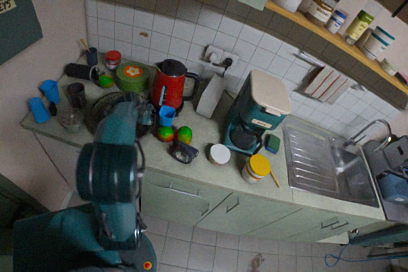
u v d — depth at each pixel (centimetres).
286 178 92.2
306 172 99.3
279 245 162.5
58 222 41.8
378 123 116.2
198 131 92.4
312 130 121.9
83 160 23.9
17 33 47.6
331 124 125.5
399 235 132.8
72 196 134.5
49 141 77.8
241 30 88.1
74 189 127.8
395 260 179.6
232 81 112.2
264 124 74.7
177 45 98.7
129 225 36.3
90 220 44.9
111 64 94.4
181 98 90.6
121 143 28.9
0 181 62.0
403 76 74.6
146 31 93.7
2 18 41.7
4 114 58.5
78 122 70.9
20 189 74.4
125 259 104.2
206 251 143.6
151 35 95.3
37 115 66.0
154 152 79.1
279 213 100.5
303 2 72.9
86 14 87.5
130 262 104.1
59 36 75.4
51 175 102.1
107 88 90.7
